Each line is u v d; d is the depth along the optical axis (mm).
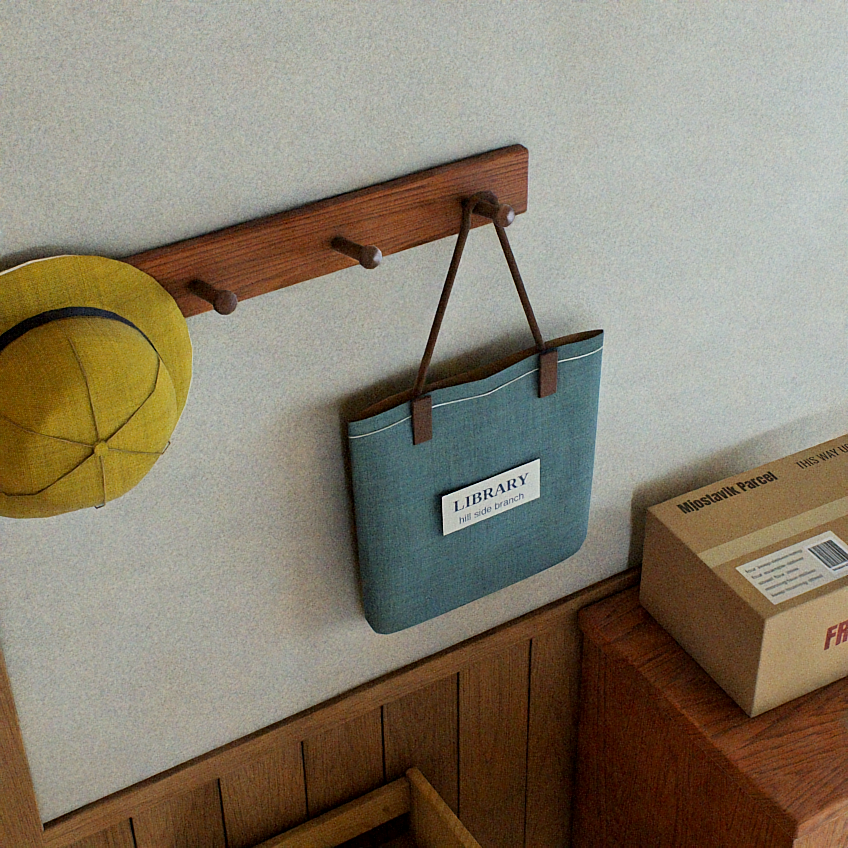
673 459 2012
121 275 1419
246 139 1450
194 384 1559
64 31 1308
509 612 1994
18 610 1585
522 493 1791
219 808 1884
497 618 1988
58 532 1563
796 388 2073
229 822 1906
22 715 1657
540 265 1722
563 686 2123
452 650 1961
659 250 1808
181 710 1776
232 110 1428
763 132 1800
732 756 1837
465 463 1731
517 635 2007
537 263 1719
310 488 1710
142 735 1764
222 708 1809
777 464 2020
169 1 1343
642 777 2060
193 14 1361
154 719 1761
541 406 1756
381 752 1991
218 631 1745
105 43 1332
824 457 2031
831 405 2132
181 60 1377
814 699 1907
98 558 1605
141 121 1386
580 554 2010
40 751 1696
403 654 1928
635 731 2037
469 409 1699
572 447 1807
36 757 1697
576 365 1753
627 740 2063
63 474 1374
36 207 1375
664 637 1995
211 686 1782
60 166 1367
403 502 1708
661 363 1908
